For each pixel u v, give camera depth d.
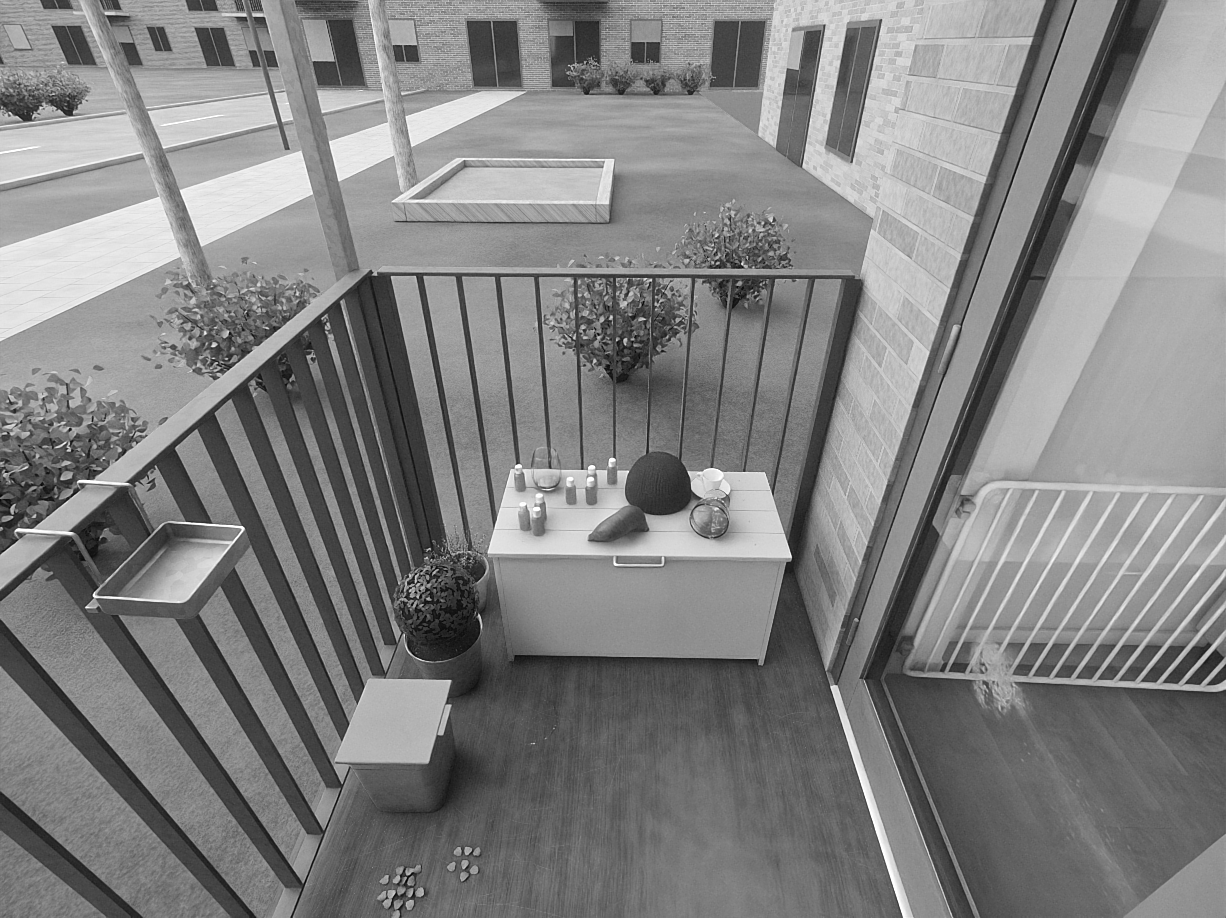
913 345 1.328
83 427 2.058
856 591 1.665
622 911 1.356
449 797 1.559
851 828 1.500
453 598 1.598
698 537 1.670
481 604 2.042
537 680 1.844
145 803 0.899
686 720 1.736
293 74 1.349
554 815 1.523
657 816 1.521
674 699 1.791
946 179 1.201
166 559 0.872
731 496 1.821
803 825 1.505
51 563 0.768
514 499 1.808
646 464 1.736
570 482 1.744
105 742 0.818
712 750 1.663
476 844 1.468
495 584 2.171
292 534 1.311
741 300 4.326
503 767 1.623
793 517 2.069
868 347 1.572
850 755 1.653
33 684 0.735
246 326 2.983
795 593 2.138
